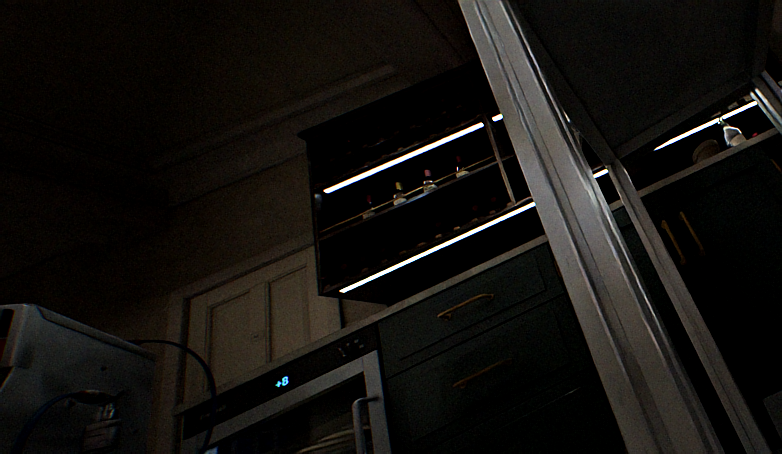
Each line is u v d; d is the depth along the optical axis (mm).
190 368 1435
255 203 1715
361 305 1466
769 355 688
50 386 339
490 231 1309
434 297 796
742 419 469
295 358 769
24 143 1369
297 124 1770
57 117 1389
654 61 500
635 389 143
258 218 1680
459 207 1442
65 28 1204
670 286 538
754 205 818
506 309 771
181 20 1310
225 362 1438
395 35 1377
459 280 802
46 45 1218
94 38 1253
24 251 1687
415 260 1254
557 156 182
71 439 349
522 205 1254
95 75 1335
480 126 1435
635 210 598
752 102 1337
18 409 309
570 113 478
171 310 1519
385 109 1478
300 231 1630
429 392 716
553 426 672
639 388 145
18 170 1354
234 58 1474
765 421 647
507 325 757
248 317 1511
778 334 709
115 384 410
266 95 1642
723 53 550
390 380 736
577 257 163
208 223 1696
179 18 1303
